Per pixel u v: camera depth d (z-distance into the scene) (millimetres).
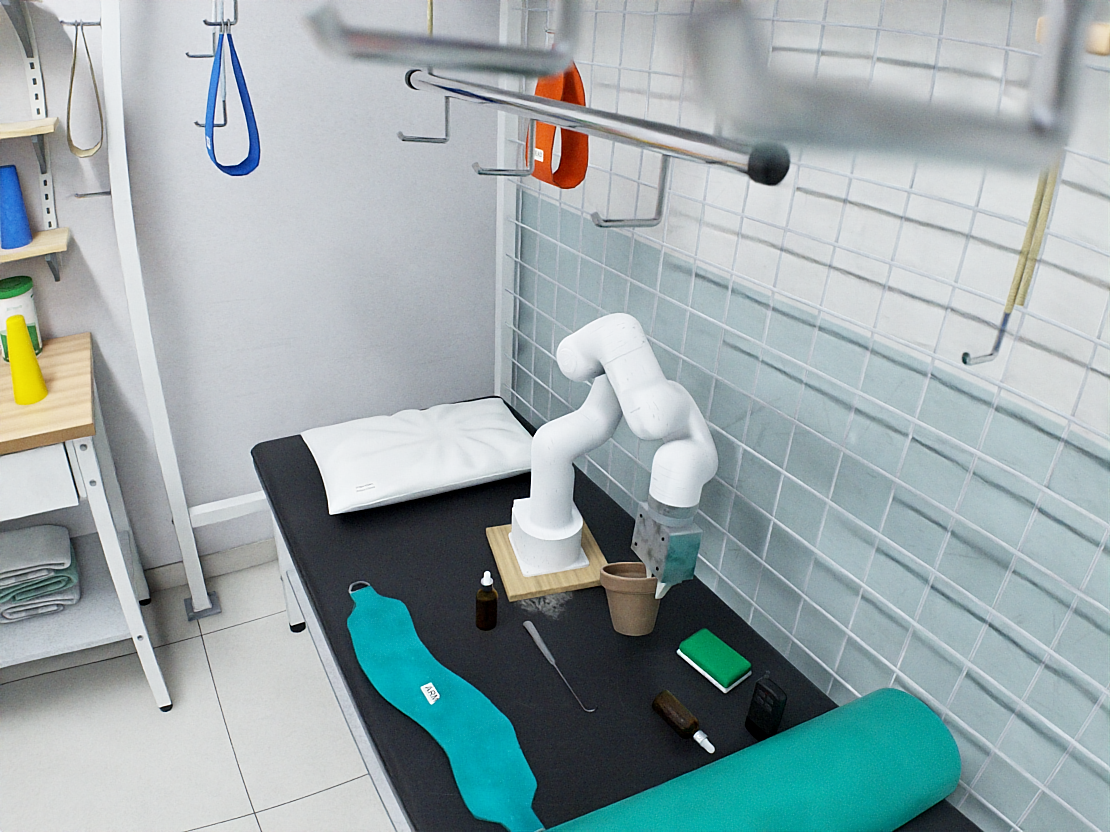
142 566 1981
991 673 1058
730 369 1430
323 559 1375
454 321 2186
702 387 1512
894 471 1155
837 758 940
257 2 1572
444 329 2179
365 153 1851
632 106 1538
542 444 1265
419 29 1793
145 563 1982
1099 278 834
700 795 891
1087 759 917
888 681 1239
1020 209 908
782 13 1166
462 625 1248
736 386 1425
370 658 1158
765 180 530
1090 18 91
